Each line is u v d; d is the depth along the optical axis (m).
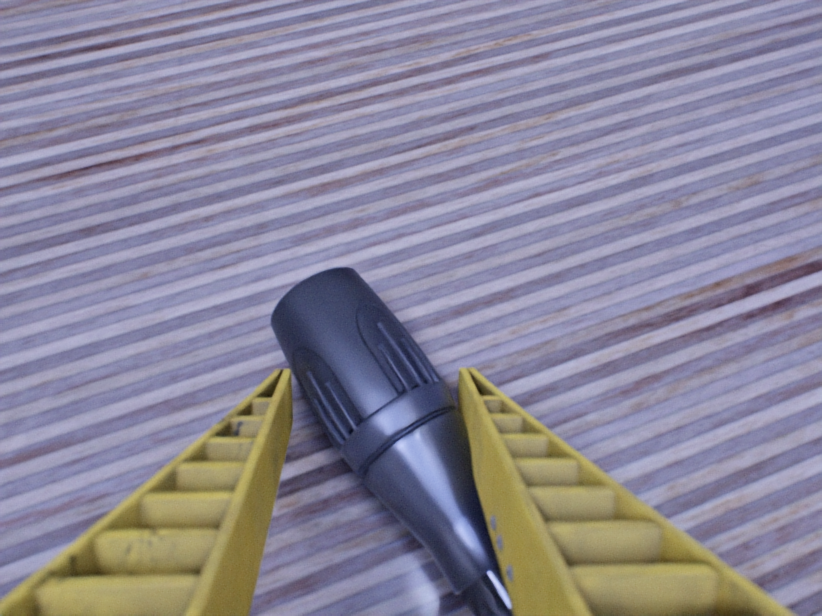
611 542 0.106
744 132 0.256
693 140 0.253
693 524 0.185
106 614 0.091
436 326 0.211
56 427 0.190
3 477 0.183
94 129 0.242
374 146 0.244
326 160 0.240
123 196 0.229
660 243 0.230
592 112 0.257
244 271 0.217
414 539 0.180
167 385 0.198
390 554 0.178
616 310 0.216
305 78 0.259
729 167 0.247
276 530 0.180
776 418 0.201
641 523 0.107
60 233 0.221
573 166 0.244
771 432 0.199
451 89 0.260
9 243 0.218
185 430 0.191
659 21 0.284
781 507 0.189
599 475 0.123
